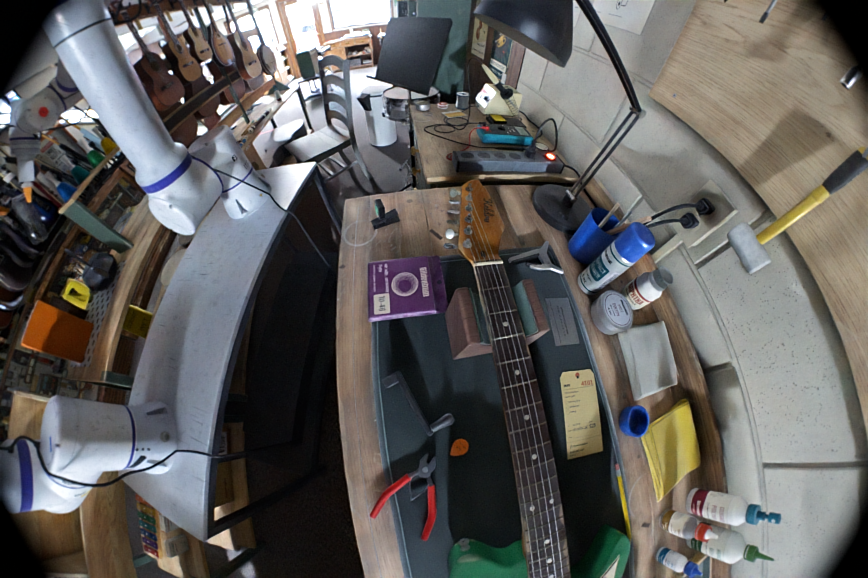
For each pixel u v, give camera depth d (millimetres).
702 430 252
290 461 816
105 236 397
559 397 313
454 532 227
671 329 345
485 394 316
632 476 251
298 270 1148
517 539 219
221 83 899
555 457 273
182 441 323
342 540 765
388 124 1926
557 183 597
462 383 322
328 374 1044
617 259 303
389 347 342
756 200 159
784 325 135
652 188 360
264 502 469
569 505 238
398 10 2427
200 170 398
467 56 1139
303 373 927
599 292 402
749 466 151
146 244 514
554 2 117
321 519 806
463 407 307
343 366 329
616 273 323
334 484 900
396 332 353
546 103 622
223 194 549
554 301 384
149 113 198
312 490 872
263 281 1391
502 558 180
